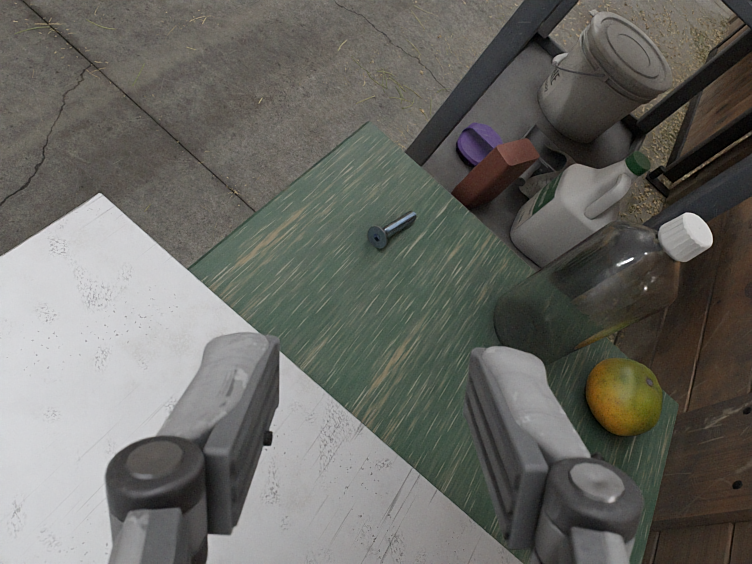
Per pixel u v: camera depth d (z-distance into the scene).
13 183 0.990
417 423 0.498
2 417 0.356
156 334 0.423
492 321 0.594
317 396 0.458
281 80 1.404
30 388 0.370
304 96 1.414
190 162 1.174
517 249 1.215
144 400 0.398
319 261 0.531
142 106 1.185
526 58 1.616
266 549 0.389
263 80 1.377
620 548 0.063
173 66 1.272
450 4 1.940
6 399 0.361
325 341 0.495
